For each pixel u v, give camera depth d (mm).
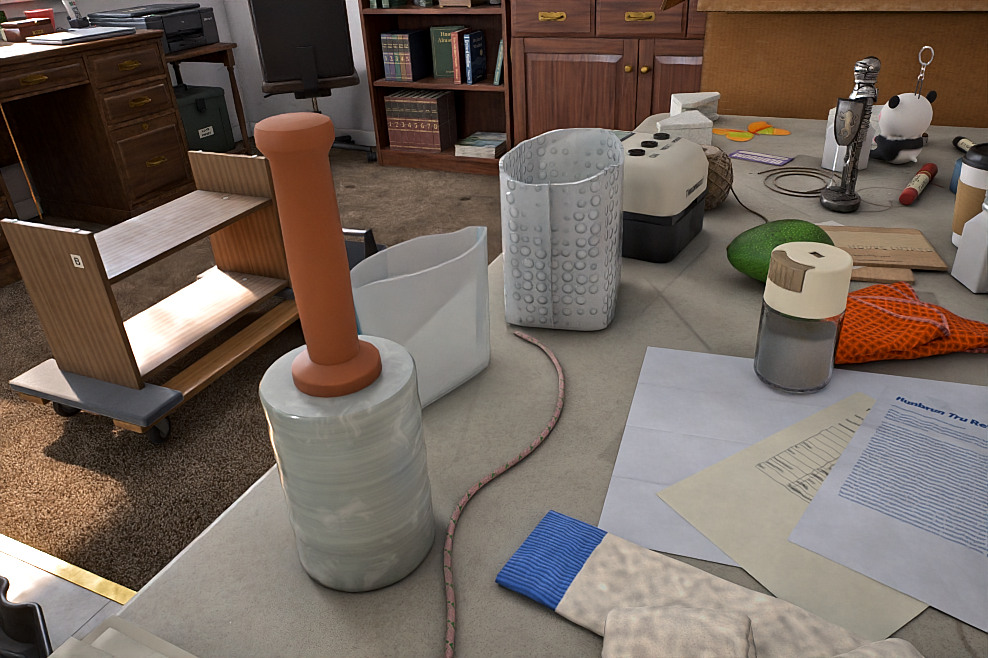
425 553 435
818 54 1319
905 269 745
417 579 426
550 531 444
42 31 2977
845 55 1302
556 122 3138
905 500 461
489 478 495
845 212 904
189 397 1768
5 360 2173
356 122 4113
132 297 2520
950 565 414
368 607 410
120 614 414
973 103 1255
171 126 3205
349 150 4080
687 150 796
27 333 2317
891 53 1271
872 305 634
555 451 522
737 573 419
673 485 484
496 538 451
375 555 407
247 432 1796
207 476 1659
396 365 399
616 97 2983
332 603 413
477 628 394
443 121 3607
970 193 755
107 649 353
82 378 1788
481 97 3695
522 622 396
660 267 787
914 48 1254
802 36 1316
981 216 689
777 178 1030
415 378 394
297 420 361
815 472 488
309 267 349
